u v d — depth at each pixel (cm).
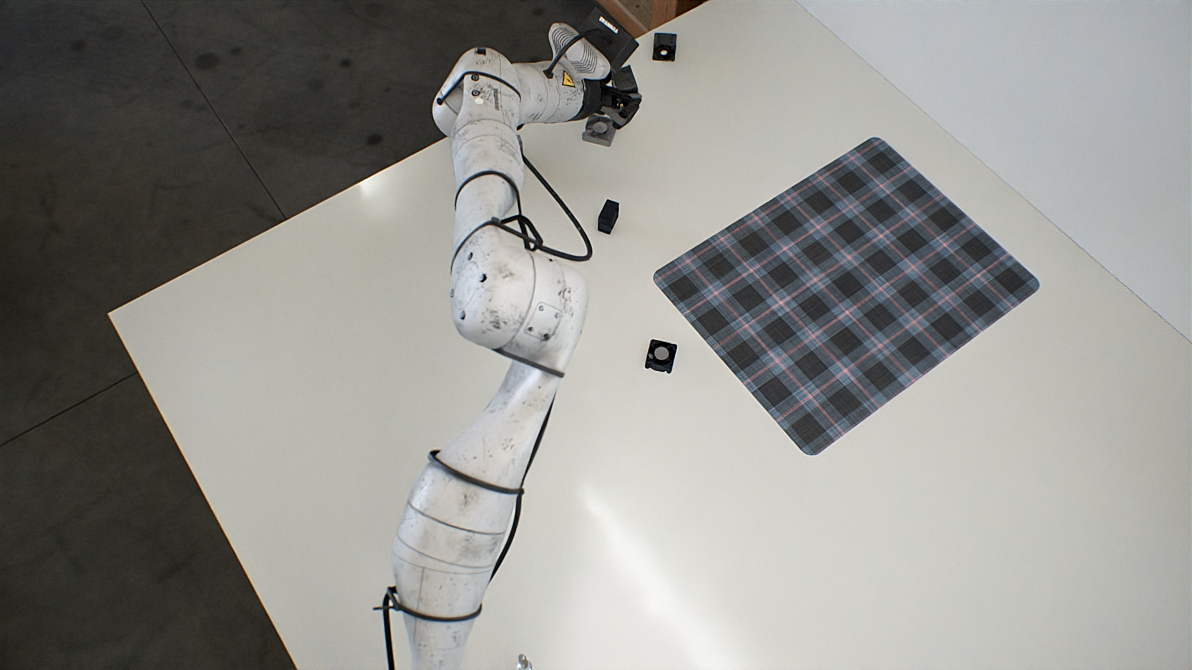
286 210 248.0
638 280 140.1
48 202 248.0
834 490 124.3
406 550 77.1
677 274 140.6
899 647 114.5
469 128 90.8
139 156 256.2
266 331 134.8
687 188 148.9
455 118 98.0
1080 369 133.9
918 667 113.4
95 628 194.5
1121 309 139.0
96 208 247.3
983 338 136.2
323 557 118.8
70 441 214.8
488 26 283.1
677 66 162.0
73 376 223.0
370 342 134.2
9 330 228.8
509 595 116.8
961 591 118.0
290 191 251.2
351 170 255.0
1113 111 127.0
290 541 119.7
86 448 214.0
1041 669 113.5
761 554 119.9
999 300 139.3
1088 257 143.6
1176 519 123.1
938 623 116.0
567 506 122.6
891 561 119.7
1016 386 132.4
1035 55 132.9
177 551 202.7
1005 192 149.5
